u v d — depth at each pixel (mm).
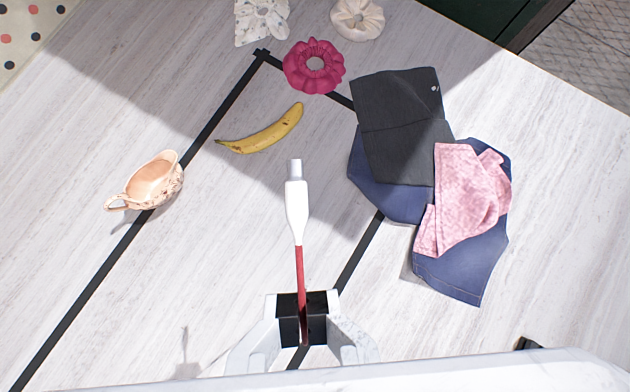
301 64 630
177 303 555
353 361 114
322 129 628
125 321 546
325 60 638
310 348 549
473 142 624
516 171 627
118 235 573
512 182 622
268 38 663
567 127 650
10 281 551
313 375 101
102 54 641
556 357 104
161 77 636
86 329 541
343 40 669
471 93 657
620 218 617
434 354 555
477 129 641
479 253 580
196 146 611
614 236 609
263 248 579
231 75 643
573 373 99
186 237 577
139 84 632
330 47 642
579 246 603
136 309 550
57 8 623
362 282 574
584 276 592
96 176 592
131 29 654
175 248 573
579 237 606
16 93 618
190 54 649
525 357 105
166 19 662
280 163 611
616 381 95
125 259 566
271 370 540
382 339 556
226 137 617
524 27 1054
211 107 628
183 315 551
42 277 554
